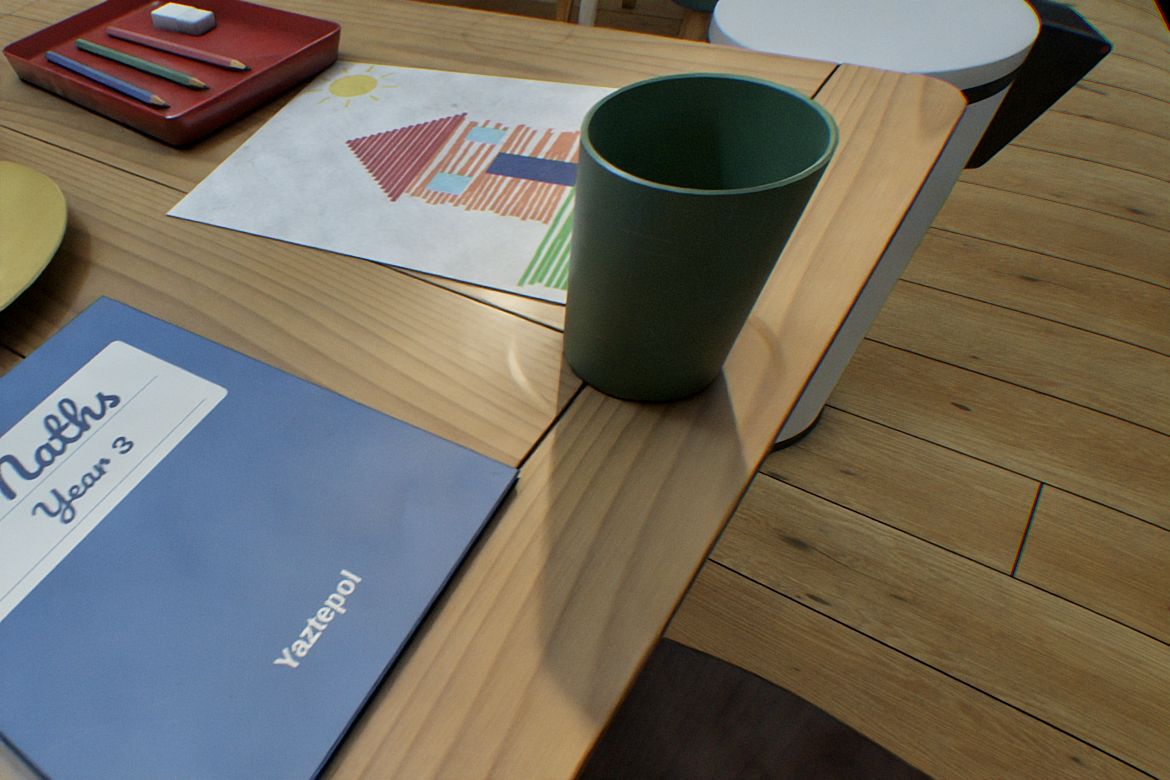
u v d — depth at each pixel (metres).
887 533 1.028
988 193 1.458
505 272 0.357
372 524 0.269
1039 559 0.973
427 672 0.236
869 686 0.903
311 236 0.400
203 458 0.302
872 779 0.452
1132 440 1.064
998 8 0.750
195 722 0.231
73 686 0.245
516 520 0.268
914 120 0.391
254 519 0.278
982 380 1.172
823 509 1.066
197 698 0.236
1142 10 1.854
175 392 0.329
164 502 0.290
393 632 0.241
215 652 0.245
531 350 0.322
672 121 0.268
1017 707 0.864
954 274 1.329
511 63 0.501
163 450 0.308
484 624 0.244
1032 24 0.731
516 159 0.420
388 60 0.531
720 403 0.288
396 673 0.237
